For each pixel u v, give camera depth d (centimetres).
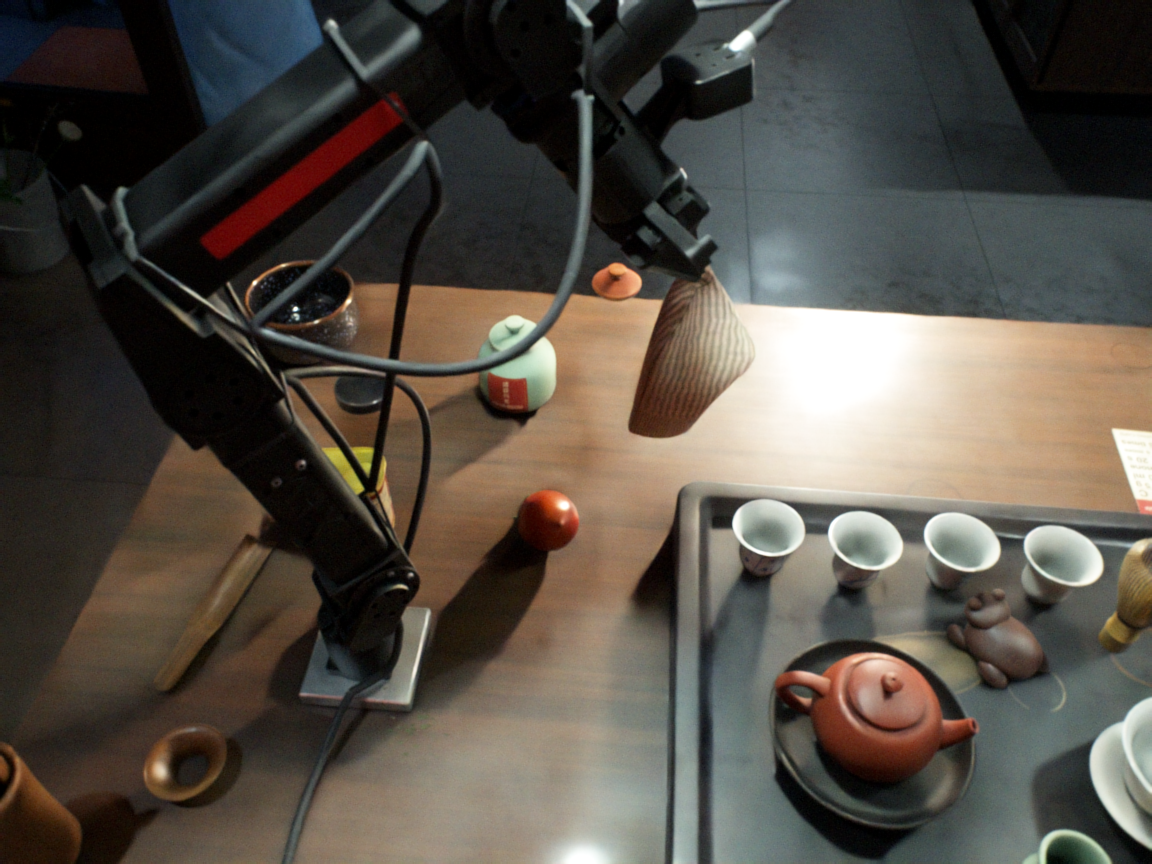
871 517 81.5
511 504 94.5
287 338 48.7
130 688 80.7
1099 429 102.0
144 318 46.0
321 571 70.4
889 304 230.4
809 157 276.7
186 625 84.9
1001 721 74.6
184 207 45.7
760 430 101.7
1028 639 76.1
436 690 80.6
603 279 104.9
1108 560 85.3
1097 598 82.5
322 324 102.2
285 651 83.1
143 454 195.8
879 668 67.9
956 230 251.7
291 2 268.5
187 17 260.9
